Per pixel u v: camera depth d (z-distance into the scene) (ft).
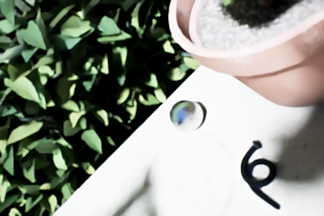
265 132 1.132
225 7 0.972
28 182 2.463
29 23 1.602
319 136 1.011
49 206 2.275
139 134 1.534
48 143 2.192
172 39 2.241
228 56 0.758
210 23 0.985
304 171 0.989
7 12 1.547
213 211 1.112
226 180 1.137
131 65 2.174
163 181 1.309
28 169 2.114
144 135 1.509
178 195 1.232
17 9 2.032
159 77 2.830
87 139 2.320
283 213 0.968
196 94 1.427
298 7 0.801
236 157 1.156
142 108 2.952
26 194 2.493
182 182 1.249
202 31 0.993
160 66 2.543
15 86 1.660
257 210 1.020
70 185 2.360
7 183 2.215
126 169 1.475
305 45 0.699
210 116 1.319
